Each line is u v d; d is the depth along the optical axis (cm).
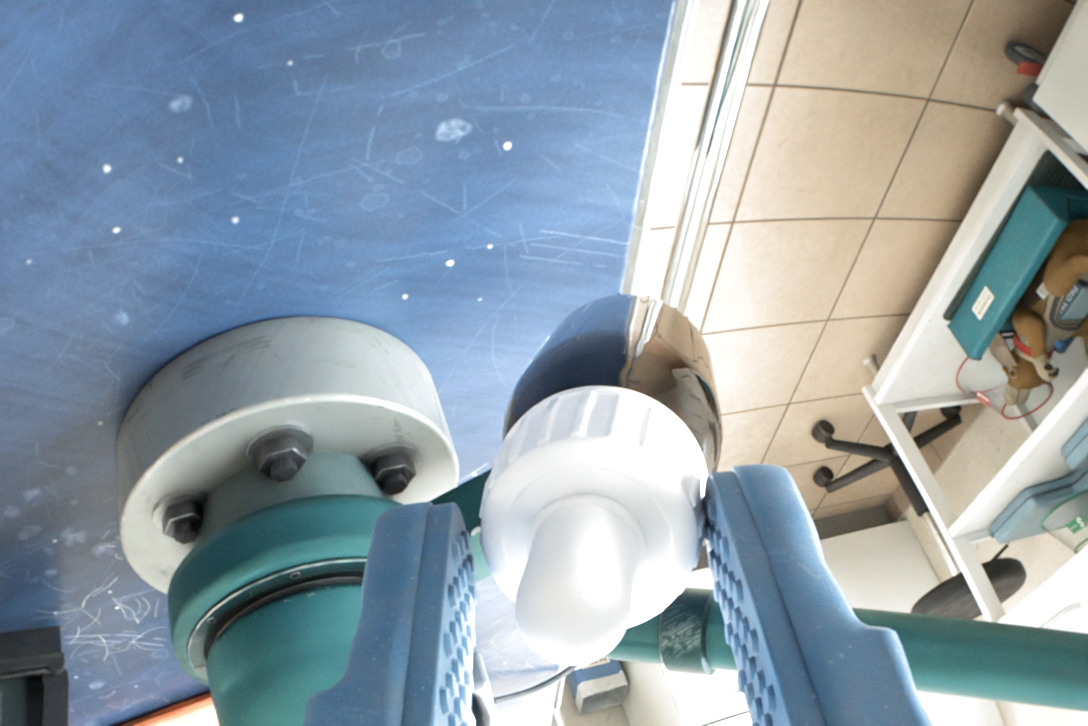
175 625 27.3
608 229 28.8
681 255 36.9
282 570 26.2
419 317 30.2
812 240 131.0
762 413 185.7
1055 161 102.3
